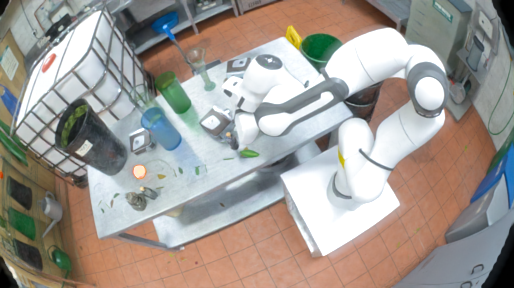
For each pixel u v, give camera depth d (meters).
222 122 1.022
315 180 0.999
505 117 1.045
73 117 0.914
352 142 0.645
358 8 2.627
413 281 0.999
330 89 0.494
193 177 0.991
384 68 0.435
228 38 2.678
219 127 1.014
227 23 2.835
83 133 0.783
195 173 0.998
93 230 1.855
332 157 1.031
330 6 2.707
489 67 1.142
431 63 0.342
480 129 1.541
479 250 0.480
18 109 1.703
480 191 1.125
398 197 1.547
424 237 1.331
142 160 1.077
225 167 0.987
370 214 0.879
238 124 0.802
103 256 1.714
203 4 2.765
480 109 1.562
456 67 1.749
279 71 0.617
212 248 1.650
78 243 1.803
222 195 1.625
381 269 1.324
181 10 2.905
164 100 1.224
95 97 1.376
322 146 1.870
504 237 0.199
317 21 2.583
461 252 0.714
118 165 1.042
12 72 1.582
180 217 1.598
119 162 1.042
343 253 1.460
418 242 1.330
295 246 1.558
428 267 1.007
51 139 1.441
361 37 0.458
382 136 0.542
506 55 0.646
